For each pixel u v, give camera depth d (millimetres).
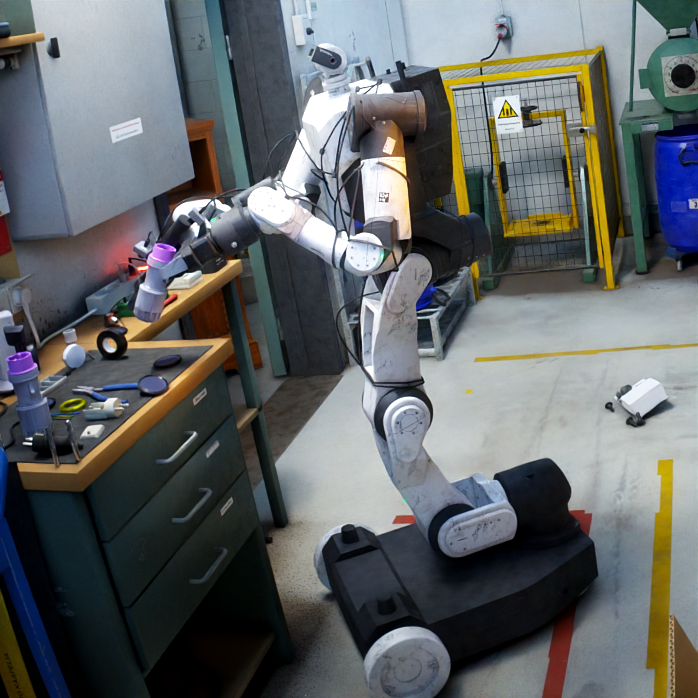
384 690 2037
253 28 3901
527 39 5634
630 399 3405
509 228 5250
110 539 1620
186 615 1809
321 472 3272
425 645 2058
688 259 5138
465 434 3451
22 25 2072
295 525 2934
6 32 1929
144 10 2576
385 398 2205
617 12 5542
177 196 4227
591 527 2754
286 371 4183
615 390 3665
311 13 4235
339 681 2180
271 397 3962
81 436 1657
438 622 2137
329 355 4121
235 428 2135
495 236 5295
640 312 4457
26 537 1560
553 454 3225
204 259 1948
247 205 2018
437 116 2160
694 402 3475
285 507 3052
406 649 2039
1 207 2109
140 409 1784
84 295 2460
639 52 5567
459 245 2248
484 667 2190
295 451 3452
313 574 2654
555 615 2300
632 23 5091
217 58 3941
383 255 1890
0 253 2122
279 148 3979
